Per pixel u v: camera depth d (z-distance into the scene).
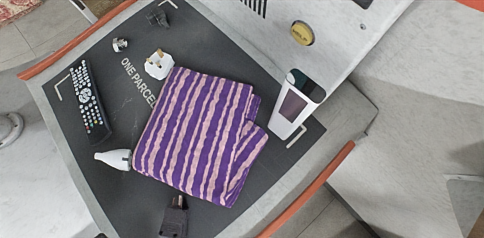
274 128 0.322
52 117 0.356
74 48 0.413
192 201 0.310
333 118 0.356
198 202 0.310
